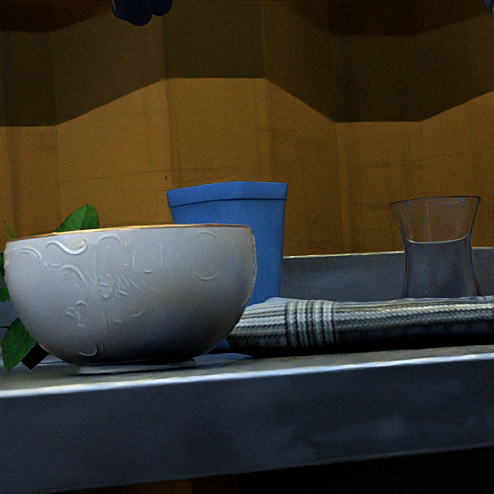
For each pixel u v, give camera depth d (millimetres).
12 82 995
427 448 533
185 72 1001
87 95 1002
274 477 874
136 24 768
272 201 887
